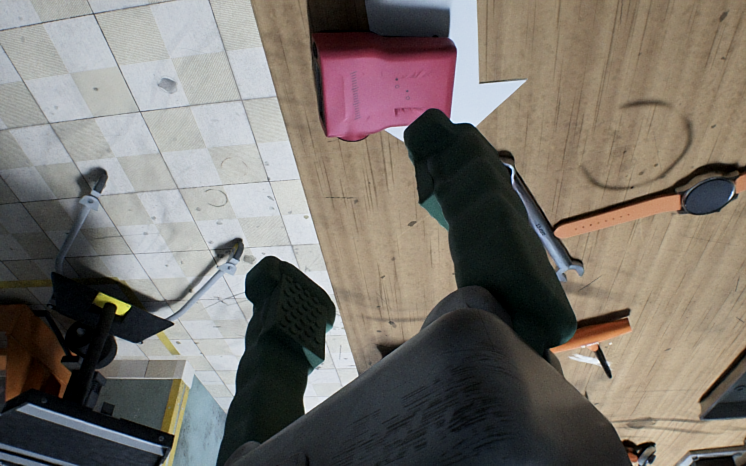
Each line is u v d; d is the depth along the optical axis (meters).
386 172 0.436
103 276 2.078
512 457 0.059
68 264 2.027
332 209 0.468
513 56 0.355
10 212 1.811
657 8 0.324
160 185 1.702
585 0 0.323
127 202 1.762
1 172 1.667
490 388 0.066
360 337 0.624
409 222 0.478
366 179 0.442
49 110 1.482
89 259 1.999
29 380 2.136
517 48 0.351
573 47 0.348
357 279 0.542
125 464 1.587
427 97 0.346
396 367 0.081
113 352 2.347
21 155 1.611
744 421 0.821
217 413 2.909
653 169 0.425
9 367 2.054
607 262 0.515
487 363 0.070
